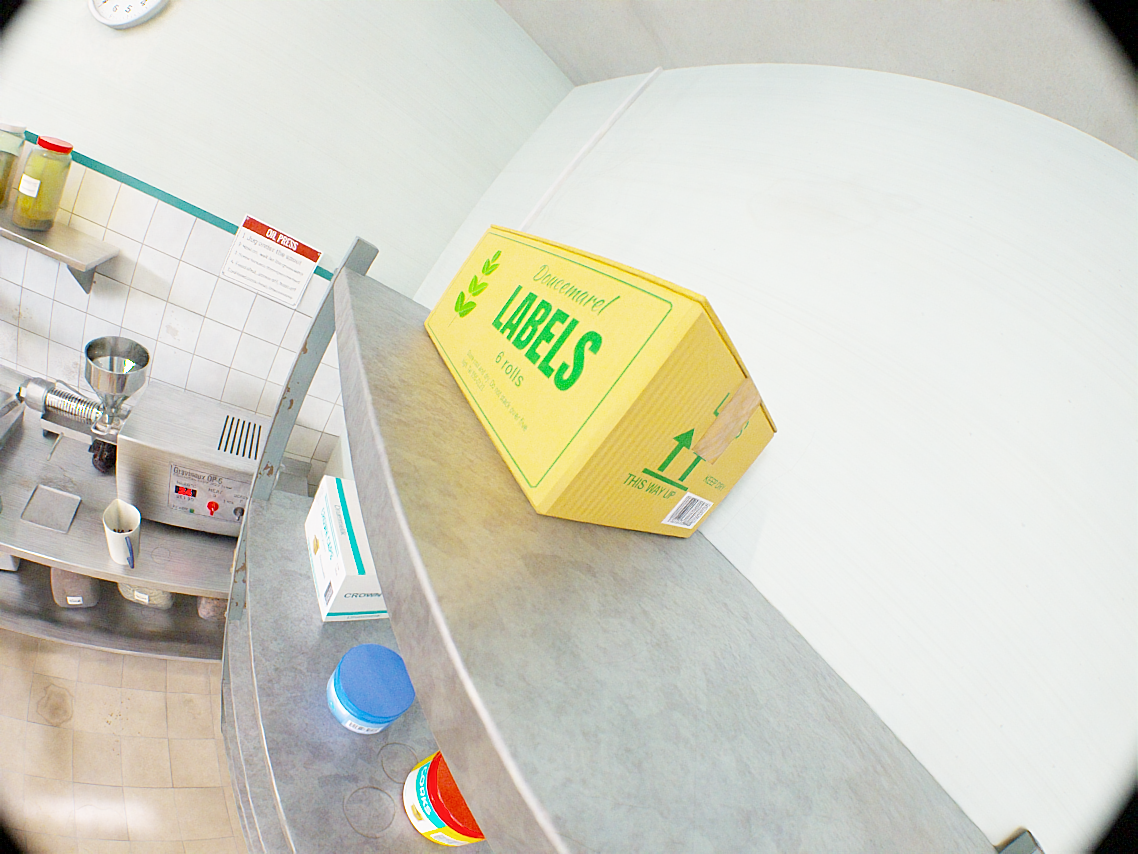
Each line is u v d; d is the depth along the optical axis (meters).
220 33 0.395
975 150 0.234
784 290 0.426
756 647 0.209
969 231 0.253
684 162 0.602
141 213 0.556
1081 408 0.144
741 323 0.459
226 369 0.993
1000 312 0.226
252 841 0.363
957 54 0.185
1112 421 0.110
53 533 0.395
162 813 0.374
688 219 0.561
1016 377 0.208
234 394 1.056
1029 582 0.160
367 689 0.323
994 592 0.186
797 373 0.394
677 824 0.065
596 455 0.181
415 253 1.183
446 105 0.908
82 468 0.574
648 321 0.175
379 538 0.127
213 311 0.869
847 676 0.263
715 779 0.086
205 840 0.410
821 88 0.423
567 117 0.986
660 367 0.168
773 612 0.311
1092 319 0.131
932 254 0.291
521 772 0.064
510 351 0.248
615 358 0.182
